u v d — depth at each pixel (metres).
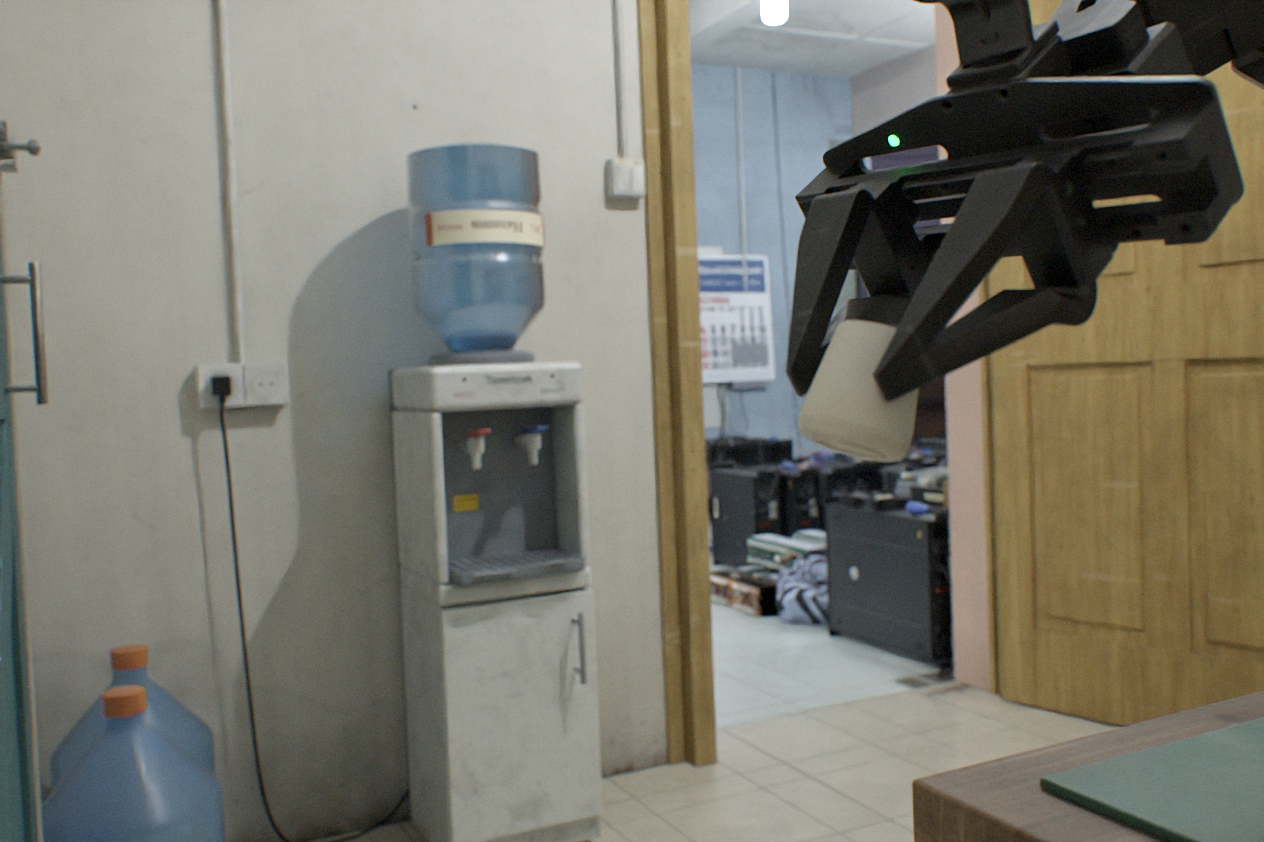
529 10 2.579
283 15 2.337
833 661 3.660
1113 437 2.871
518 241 2.211
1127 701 2.876
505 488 2.314
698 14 6.351
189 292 2.265
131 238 2.215
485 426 2.293
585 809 2.262
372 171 2.425
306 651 2.379
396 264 2.451
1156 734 0.438
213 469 2.290
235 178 2.300
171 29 2.242
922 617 3.545
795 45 7.437
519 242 2.213
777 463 5.596
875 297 0.386
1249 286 2.594
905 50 7.665
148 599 2.240
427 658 2.228
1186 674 2.756
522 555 2.267
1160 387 2.766
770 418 8.078
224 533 2.302
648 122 2.704
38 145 1.435
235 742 2.318
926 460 5.550
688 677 2.747
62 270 2.162
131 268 2.216
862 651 3.772
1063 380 2.968
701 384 2.726
